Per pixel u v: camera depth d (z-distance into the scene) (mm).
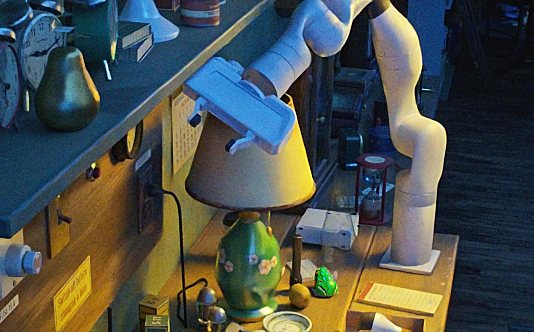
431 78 4026
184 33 1640
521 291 4205
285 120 1762
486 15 8236
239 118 1758
